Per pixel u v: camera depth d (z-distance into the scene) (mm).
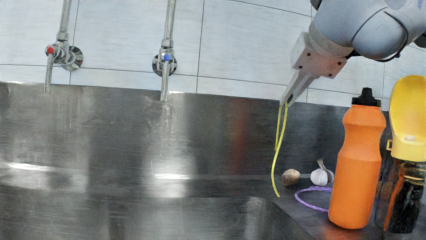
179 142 601
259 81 657
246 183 604
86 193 449
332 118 687
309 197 526
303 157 676
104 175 562
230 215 514
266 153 651
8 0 502
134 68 589
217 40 626
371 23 279
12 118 510
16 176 462
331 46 347
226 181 609
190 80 620
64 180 493
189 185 561
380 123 356
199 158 615
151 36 591
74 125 546
